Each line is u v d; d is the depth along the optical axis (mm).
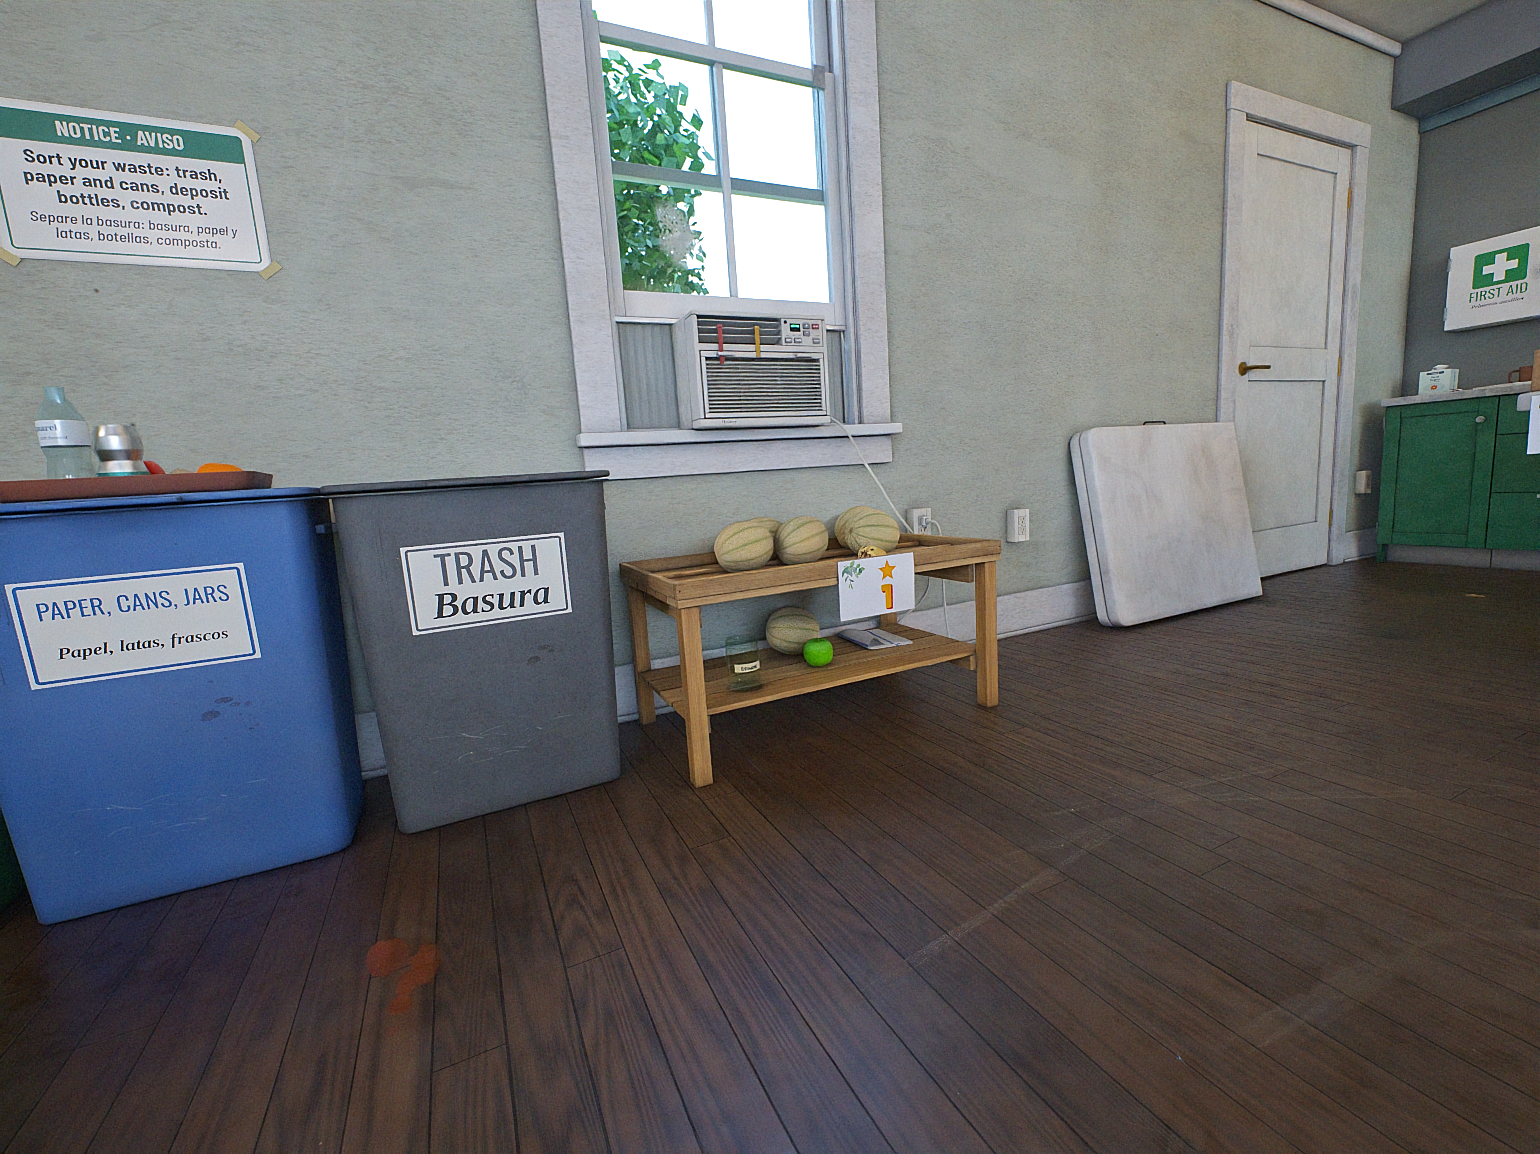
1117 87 2435
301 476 1480
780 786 1395
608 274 1726
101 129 1282
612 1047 772
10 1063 809
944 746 1537
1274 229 2958
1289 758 1364
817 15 1975
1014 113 2242
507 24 1564
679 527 1877
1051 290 2398
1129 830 1143
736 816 1283
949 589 2334
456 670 1292
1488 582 2799
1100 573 2452
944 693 1895
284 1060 786
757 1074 724
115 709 1076
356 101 1453
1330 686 1745
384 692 1242
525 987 876
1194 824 1148
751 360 1825
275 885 1155
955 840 1149
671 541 1871
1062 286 2419
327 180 1445
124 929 1059
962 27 2116
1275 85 2833
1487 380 3272
